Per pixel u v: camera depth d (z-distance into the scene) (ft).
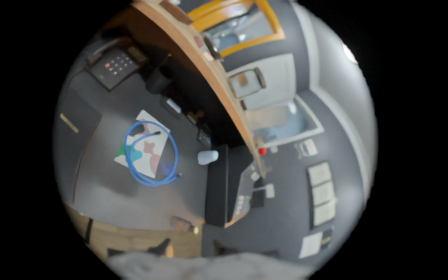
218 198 1.195
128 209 0.428
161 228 0.588
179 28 0.271
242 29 7.852
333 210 0.887
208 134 1.778
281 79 3.458
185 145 1.249
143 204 0.563
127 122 0.615
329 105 2.388
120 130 0.547
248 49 2.941
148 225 0.503
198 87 1.262
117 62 0.364
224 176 1.332
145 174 0.682
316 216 1.318
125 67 0.464
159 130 0.932
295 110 5.533
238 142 2.461
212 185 1.355
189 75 1.091
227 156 1.513
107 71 0.310
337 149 1.721
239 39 12.980
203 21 2.241
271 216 2.429
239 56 3.354
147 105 0.831
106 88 0.371
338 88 1.278
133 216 0.435
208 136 1.775
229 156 1.508
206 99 1.446
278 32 1.632
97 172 0.304
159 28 0.420
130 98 0.644
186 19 0.305
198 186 1.250
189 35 0.378
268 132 8.175
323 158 2.132
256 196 3.070
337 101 1.736
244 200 1.354
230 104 0.795
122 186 0.464
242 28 7.401
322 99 2.803
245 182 1.413
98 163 0.329
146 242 1.416
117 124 0.524
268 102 4.913
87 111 0.222
